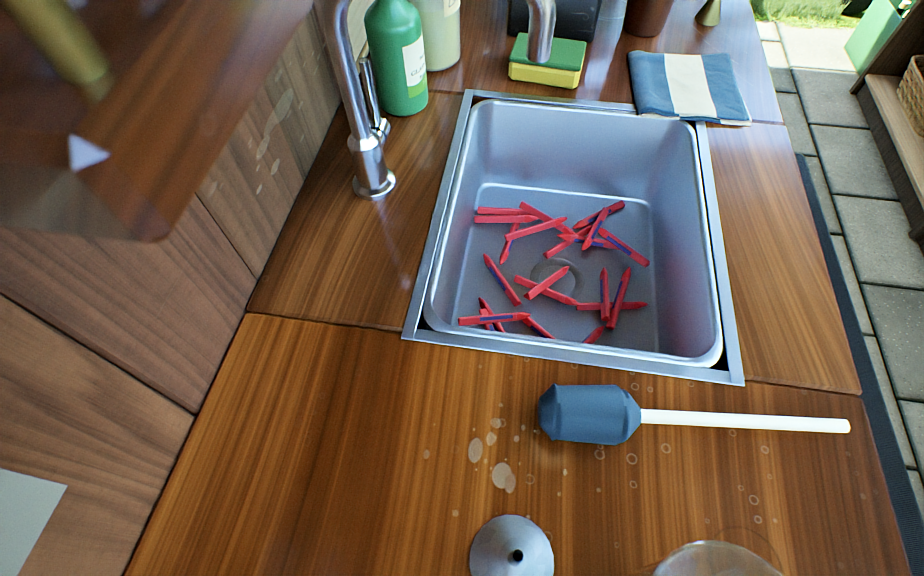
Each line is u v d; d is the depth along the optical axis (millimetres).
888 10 2018
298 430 433
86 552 342
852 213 1746
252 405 445
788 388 451
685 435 428
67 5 79
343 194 583
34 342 285
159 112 91
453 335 479
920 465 1285
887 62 1970
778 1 2400
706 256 529
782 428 407
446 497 402
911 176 1716
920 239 1661
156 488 405
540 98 673
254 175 489
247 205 484
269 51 125
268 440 428
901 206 1763
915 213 1697
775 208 567
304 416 439
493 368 463
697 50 736
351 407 443
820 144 1938
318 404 445
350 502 401
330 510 398
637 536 386
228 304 473
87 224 94
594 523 391
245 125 463
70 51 81
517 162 756
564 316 672
